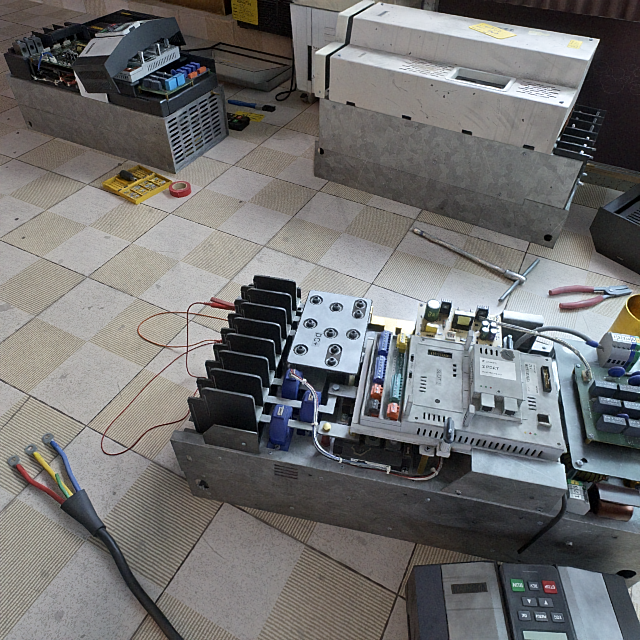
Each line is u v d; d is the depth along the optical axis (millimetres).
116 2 2485
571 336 1105
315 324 790
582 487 631
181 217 1384
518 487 609
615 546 657
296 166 1591
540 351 840
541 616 605
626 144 1462
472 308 1160
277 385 739
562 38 1229
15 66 1562
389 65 1248
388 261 1272
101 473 858
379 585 746
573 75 1156
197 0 2337
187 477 785
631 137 1445
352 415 714
